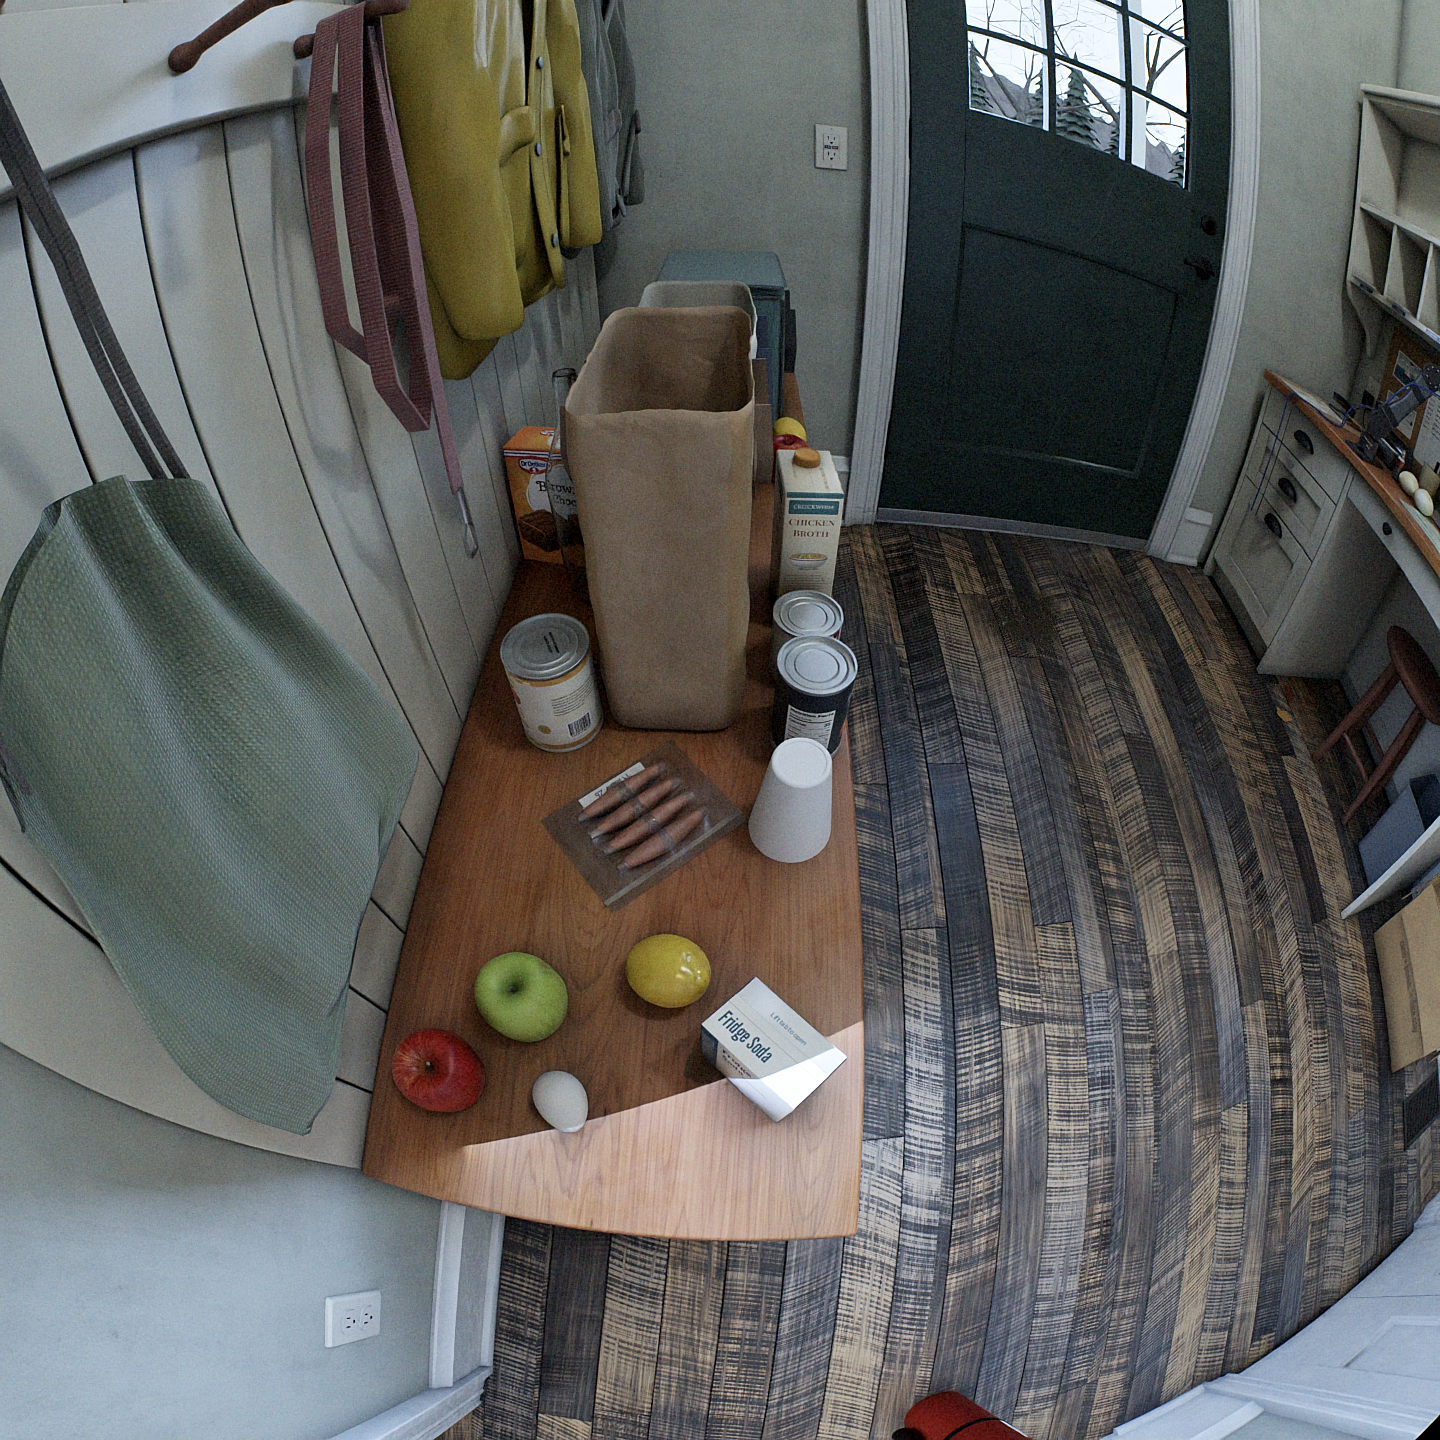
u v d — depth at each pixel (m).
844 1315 0.575
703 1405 0.464
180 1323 0.127
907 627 1.476
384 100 0.262
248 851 0.280
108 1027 0.197
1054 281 1.158
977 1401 0.381
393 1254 0.437
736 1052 0.400
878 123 0.930
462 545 0.726
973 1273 0.587
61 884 0.189
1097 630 1.453
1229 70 0.440
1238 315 0.996
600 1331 0.576
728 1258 0.670
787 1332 0.564
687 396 0.724
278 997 0.284
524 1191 0.417
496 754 0.719
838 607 0.728
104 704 0.170
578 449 0.489
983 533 1.712
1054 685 1.344
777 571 0.785
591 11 0.539
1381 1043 0.537
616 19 0.664
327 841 0.339
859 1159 0.428
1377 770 0.844
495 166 0.389
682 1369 0.522
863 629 1.476
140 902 0.195
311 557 0.433
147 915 0.199
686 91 0.938
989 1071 0.833
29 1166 0.098
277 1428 0.120
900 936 1.015
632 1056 0.504
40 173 0.066
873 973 0.973
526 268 0.592
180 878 0.213
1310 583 1.067
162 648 0.221
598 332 1.339
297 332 0.363
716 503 0.517
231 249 0.263
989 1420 0.276
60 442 0.178
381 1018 0.515
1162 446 1.401
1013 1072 0.823
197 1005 0.209
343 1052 0.440
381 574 0.545
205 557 0.243
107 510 0.170
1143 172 0.833
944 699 1.334
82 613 0.155
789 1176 0.423
